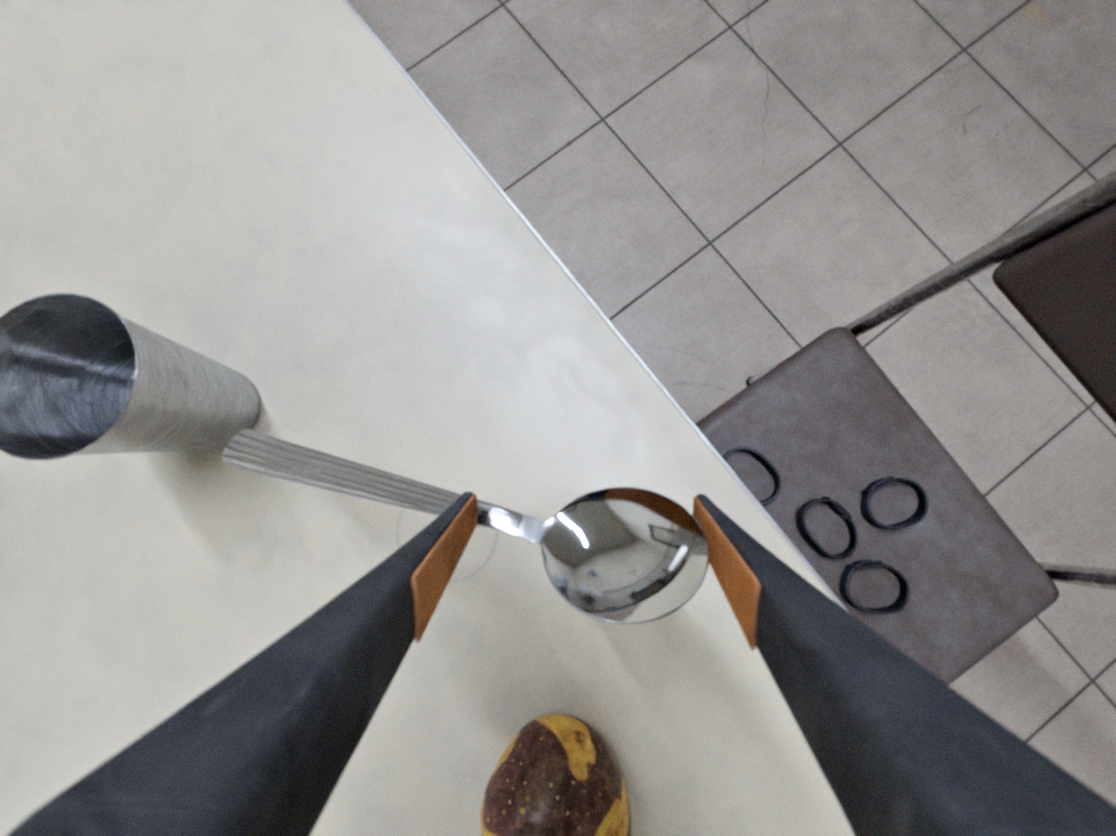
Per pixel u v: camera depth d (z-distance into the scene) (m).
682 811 0.271
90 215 0.323
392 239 0.318
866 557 0.561
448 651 0.284
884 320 0.566
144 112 0.332
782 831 0.270
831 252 1.101
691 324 1.082
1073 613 0.993
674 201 1.121
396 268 0.315
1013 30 1.169
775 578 0.106
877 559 0.561
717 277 1.096
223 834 0.053
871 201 1.116
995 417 1.047
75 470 0.300
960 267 0.461
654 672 0.281
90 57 0.338
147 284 0.316
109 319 0.232
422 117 0.329
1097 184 0.355
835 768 0.074
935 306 1.081
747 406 0.586
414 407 0.303
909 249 1.099
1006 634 0.550
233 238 0.319
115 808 0.053
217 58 0.337
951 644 0.548
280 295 0.314
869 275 1.092
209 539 0.294
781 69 1.162
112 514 0.297
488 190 0.322
